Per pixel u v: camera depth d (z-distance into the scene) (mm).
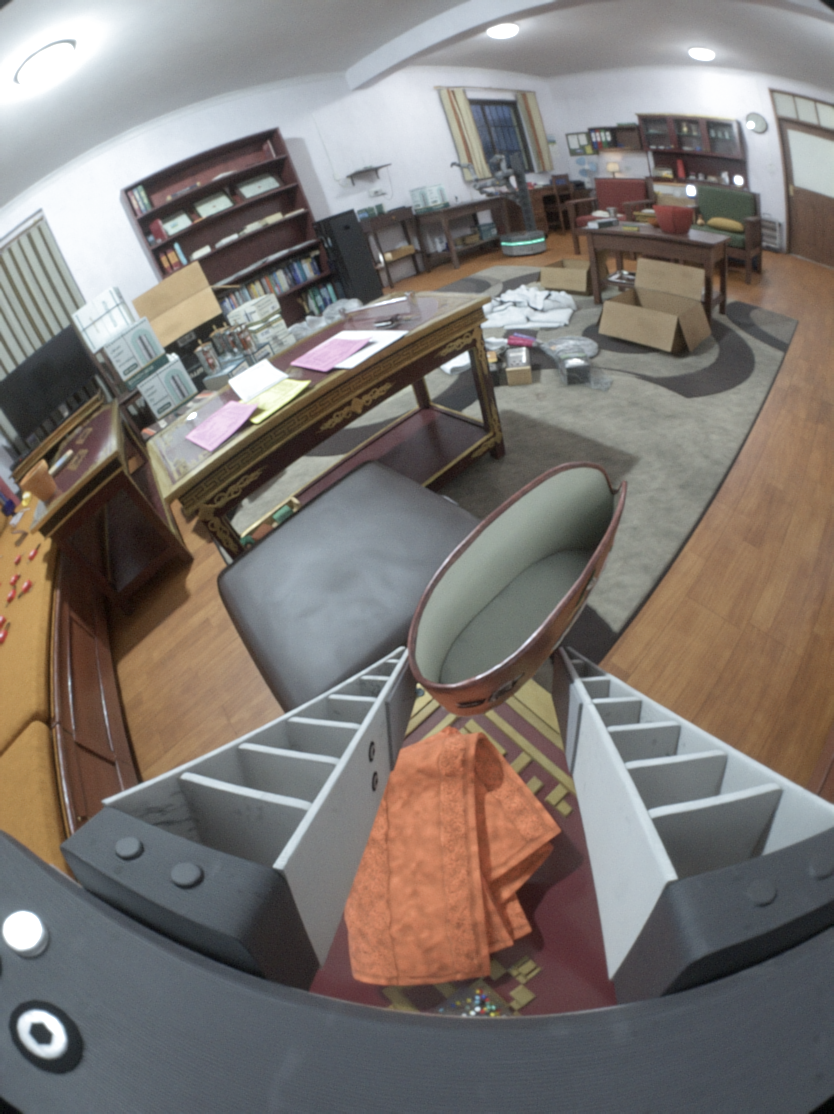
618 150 3855
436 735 324
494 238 4115
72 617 1234
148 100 1379
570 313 2311
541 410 1675
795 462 1112
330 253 3308
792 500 1024
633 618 981
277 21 1032
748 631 842
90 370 2609
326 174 3100
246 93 2076
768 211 2860
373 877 246
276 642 699
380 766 90
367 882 245
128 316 1815
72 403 2801
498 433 1458
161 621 1486
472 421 1531
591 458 1400
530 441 1552
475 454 1435
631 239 1853
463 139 3472
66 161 1473
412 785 284
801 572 870
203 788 58
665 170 3507
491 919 213
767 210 2861
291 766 70
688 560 1034
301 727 84
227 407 1037
